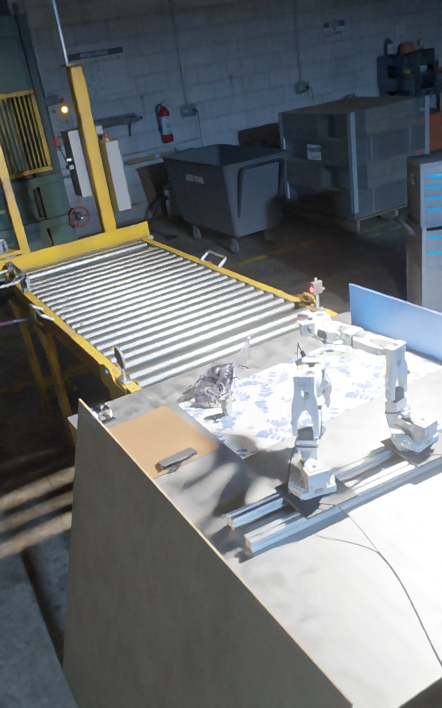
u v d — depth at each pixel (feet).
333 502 4.731
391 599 4.022
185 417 6.356
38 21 22.347
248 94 27.051
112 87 24.261
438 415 5.759
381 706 3.408
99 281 10.728
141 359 7.784
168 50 24.842
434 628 3.790
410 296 13.364
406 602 3.985
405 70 30.265
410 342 6.921
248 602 3.828
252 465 5.486
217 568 4.126
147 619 5.134
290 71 27.655
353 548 4.456
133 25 23.920
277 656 3.597
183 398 6.706
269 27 26.548
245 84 26.841
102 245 12.566
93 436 5.993
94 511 6.077
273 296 9.067
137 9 23.807
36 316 10.526
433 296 12.537
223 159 22.540
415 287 12.909
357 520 4.700
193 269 10.612
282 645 3.550
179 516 4.552
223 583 4.070
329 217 21.464
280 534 4.624
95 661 6.286
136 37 24.110
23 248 12.224
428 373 6.434
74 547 6.665
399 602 3.993
